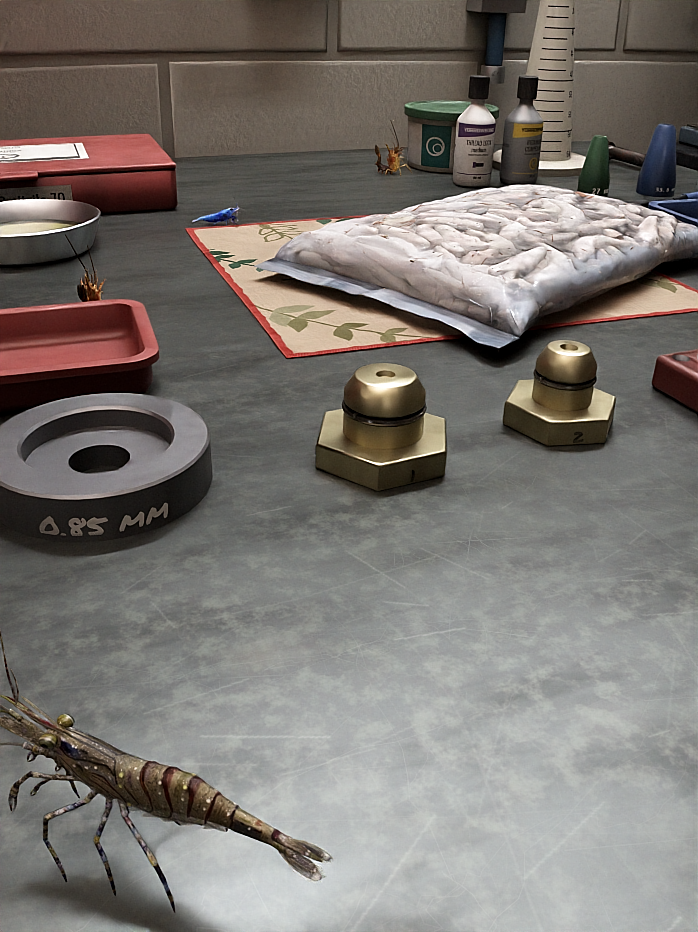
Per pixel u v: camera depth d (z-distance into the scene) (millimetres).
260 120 1028
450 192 836
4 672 255
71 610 281
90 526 311
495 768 228
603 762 230
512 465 370
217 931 187
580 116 1165
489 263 512
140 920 188
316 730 238
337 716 243
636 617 283
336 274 560
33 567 300
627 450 383
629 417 413
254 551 312
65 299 545
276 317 520
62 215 676
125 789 186
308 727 239
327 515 333
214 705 246
